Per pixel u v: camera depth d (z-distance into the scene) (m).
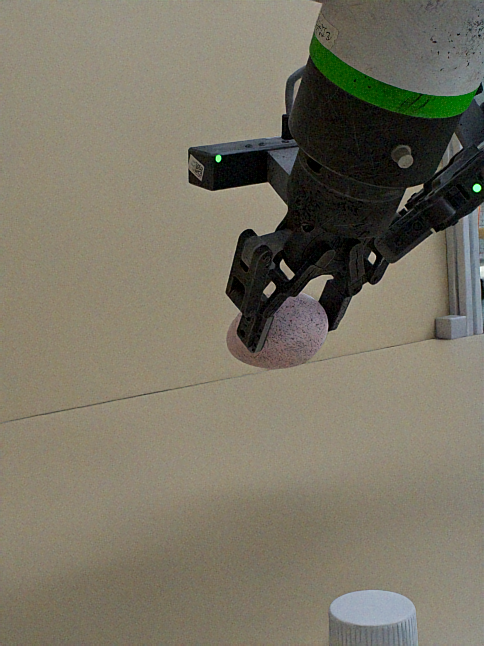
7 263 1.137
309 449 0.903
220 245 1.326
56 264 1.176
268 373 1.364
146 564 0.626
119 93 1.218
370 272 0.693
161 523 0.710
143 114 1.241
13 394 1.149
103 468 0.887
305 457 0.874
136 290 1.247
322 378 1.290
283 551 0.632
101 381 1.222
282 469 0.838
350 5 0.495
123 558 0.640
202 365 1.317
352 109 0.530
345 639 0.315
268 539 0.658
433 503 0.711
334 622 0.319
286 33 1.380
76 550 0.663
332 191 0.578
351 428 0.978
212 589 0.575
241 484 0.800
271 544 0.647
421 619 0.512
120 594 0.578
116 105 1.216
